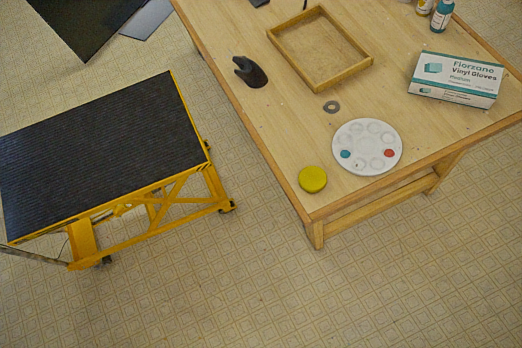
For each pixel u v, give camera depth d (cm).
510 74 104.4
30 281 189.1
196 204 193.9
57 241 195.8
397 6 119.0
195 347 167.0
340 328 162.4
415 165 97.6
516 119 99.0
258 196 191.2
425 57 103.2
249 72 110.5
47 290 186.1
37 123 147.6
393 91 107.1
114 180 133.1
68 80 238.7
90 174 135.3
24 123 229.6
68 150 140.7
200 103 218.5
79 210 130.1
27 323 180.9
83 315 179.0
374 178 97.7
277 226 183.8
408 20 116.3
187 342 168.2
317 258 175.3
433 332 157.3
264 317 168.2
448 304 160.7
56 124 146.2
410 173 97.8
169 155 134.2
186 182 199.6
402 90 106.9
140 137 138.8
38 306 183.5
